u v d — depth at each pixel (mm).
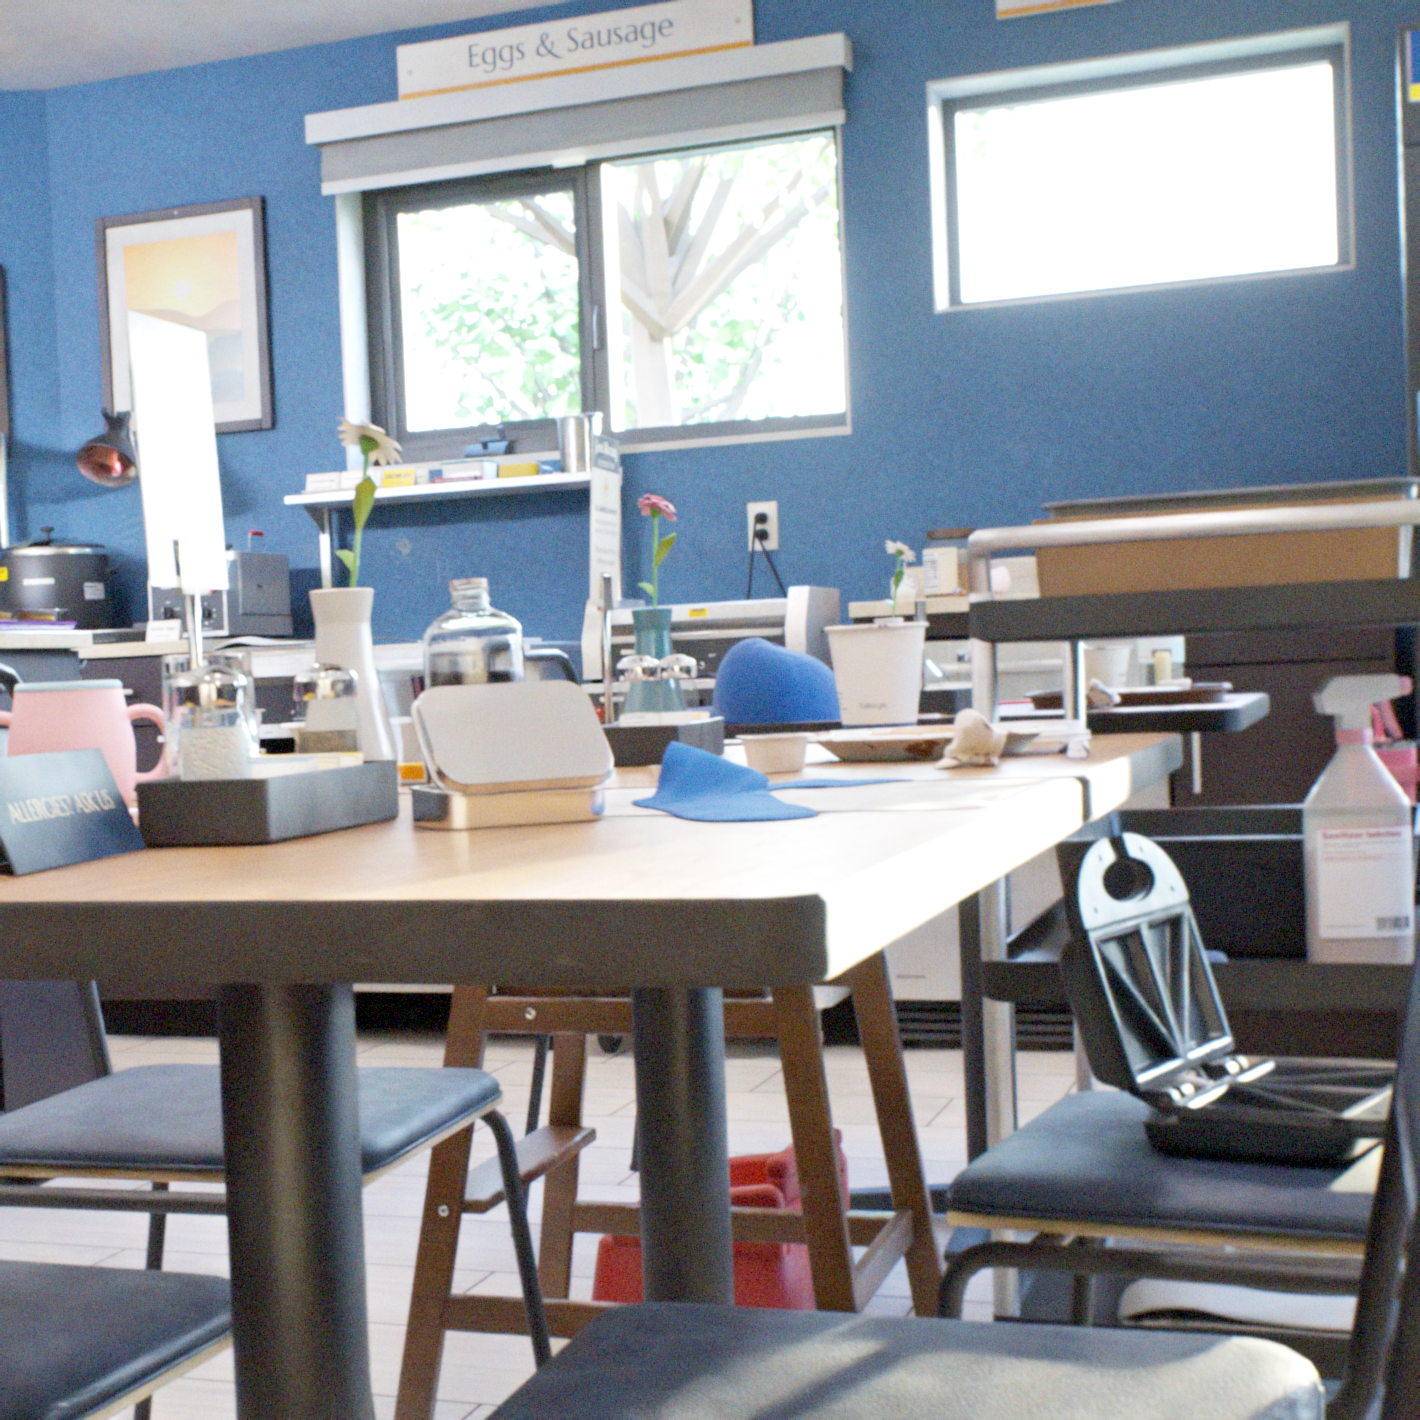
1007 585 5042
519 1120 4485
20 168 6455
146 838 1215
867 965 2800
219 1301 1483
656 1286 1991
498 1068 5093
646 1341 1327
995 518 5495
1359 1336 1249
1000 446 5482
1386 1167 1240
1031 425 5451
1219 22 5241
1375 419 5157
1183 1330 2306
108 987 5739
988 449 5493
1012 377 5462
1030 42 5405
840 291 5760
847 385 5616
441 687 1279
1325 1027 4757
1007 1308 2378
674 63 5648
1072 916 1758
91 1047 2431
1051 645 4885
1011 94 5572
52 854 1102
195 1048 5578
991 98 5591
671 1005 1968
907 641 2121
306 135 6046
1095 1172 1707
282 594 6045
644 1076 1987
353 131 5993
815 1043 2432
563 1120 2983
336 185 6076
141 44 6049
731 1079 4825
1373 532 2248
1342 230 5300
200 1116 2088
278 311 6208
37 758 1135
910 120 5524
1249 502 2441
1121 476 5377
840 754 1889
